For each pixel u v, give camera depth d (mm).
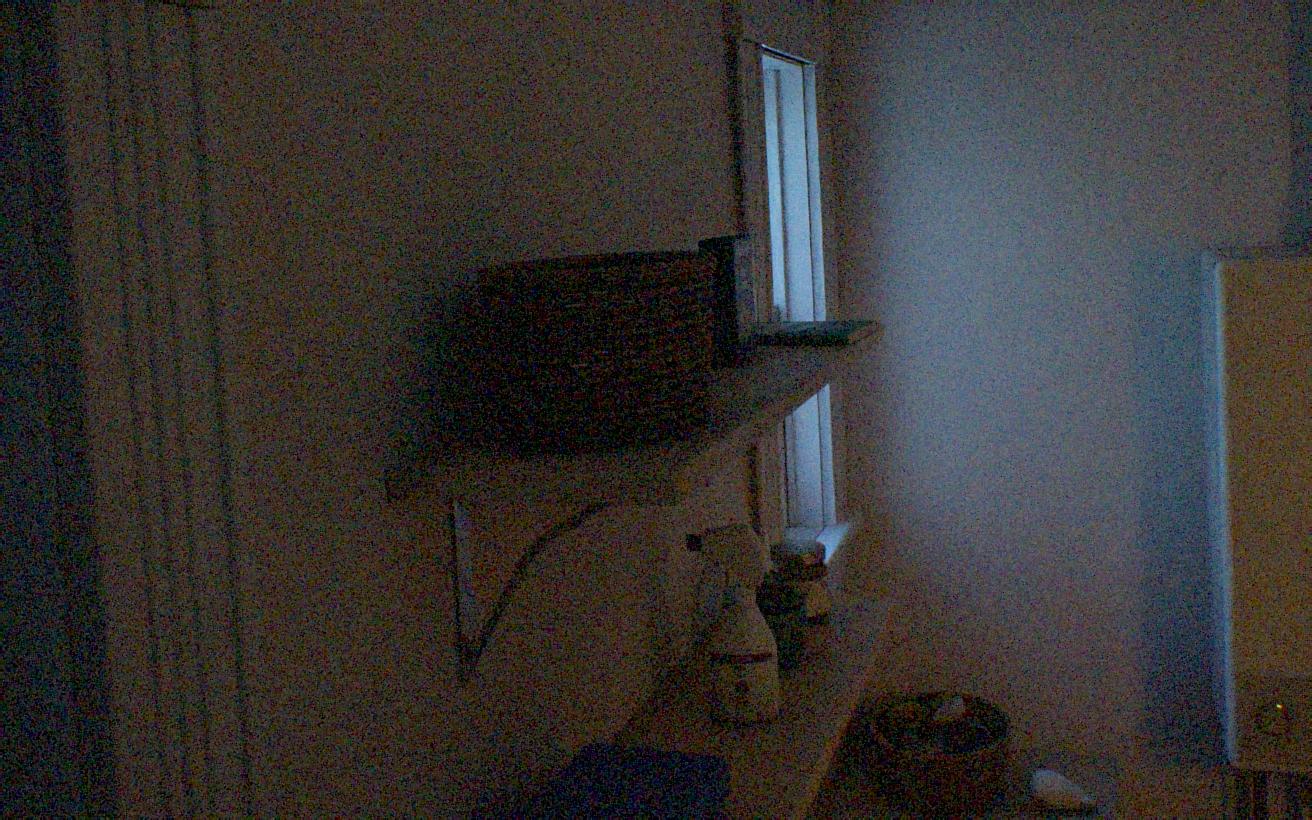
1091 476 2272
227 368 715
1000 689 2349
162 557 665
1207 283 2032
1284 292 1862
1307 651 1889
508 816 1077
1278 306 1865
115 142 644
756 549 1315
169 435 672
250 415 768
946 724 2196
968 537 2345
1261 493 1892
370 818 878
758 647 1316
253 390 772
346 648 857
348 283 872
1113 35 2205
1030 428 2297
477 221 1056
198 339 702
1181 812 2269
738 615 1322
